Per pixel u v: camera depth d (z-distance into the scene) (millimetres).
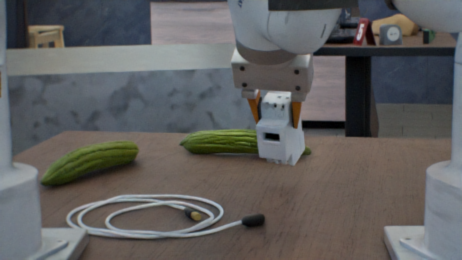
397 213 984
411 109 6489
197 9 5605
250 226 931
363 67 3373
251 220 929
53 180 1100
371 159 1261
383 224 942
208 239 891
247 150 1274
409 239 825
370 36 3063
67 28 6647
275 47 944
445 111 6397
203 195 1064
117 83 1651
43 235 851
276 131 1047
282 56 956
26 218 759
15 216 744
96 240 888
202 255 842
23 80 1605
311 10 874
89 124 1652
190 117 1699
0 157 755
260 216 936
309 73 995
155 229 926
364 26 3041
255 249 859
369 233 910
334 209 1001
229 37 5634
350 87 3376
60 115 1635
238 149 1275
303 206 1014
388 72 6731
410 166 1216
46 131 1634
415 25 3513
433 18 661
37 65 1763
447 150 1321
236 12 930
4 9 748
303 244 875
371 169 1198
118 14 6572
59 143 1382
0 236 727
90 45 6648
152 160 1258
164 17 5666
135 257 836
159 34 5692
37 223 781
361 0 6653
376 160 1254
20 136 1623
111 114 1659
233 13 937
